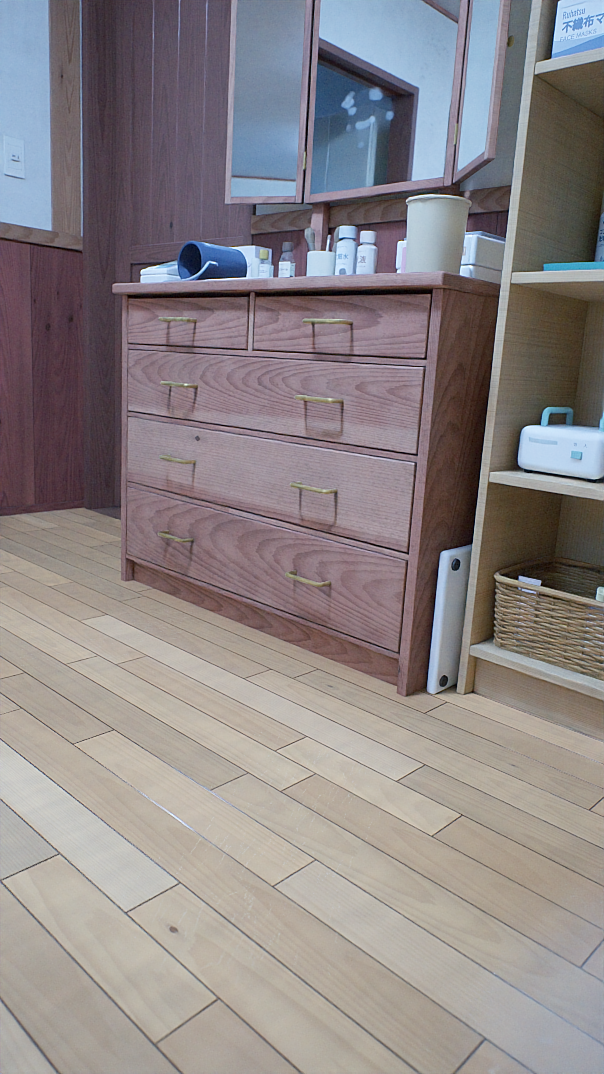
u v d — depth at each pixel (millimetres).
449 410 1367
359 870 943
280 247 2104
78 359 2843
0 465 2706
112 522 2755
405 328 1345
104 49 2633
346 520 1493
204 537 1801
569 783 1176
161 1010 724
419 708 1402
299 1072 671
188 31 2413
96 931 817
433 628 1440
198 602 1890
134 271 2756
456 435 1399
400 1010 741
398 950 817
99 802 1050
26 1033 692
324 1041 702
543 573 1589
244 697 1403
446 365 1333
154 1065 668
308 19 1859
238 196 2006
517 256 1305
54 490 2876
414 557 1392
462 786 1148
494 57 1415
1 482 2721
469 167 1539
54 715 1290
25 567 2134
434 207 1288
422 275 1283
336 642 1587
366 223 1887
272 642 1684
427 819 1058
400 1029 720
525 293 1347
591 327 1531
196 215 2493
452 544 1463
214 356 1700
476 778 1173
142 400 1904
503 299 1316
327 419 1495
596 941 848
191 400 1773
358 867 948
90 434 2881
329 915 863
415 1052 696
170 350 1807
